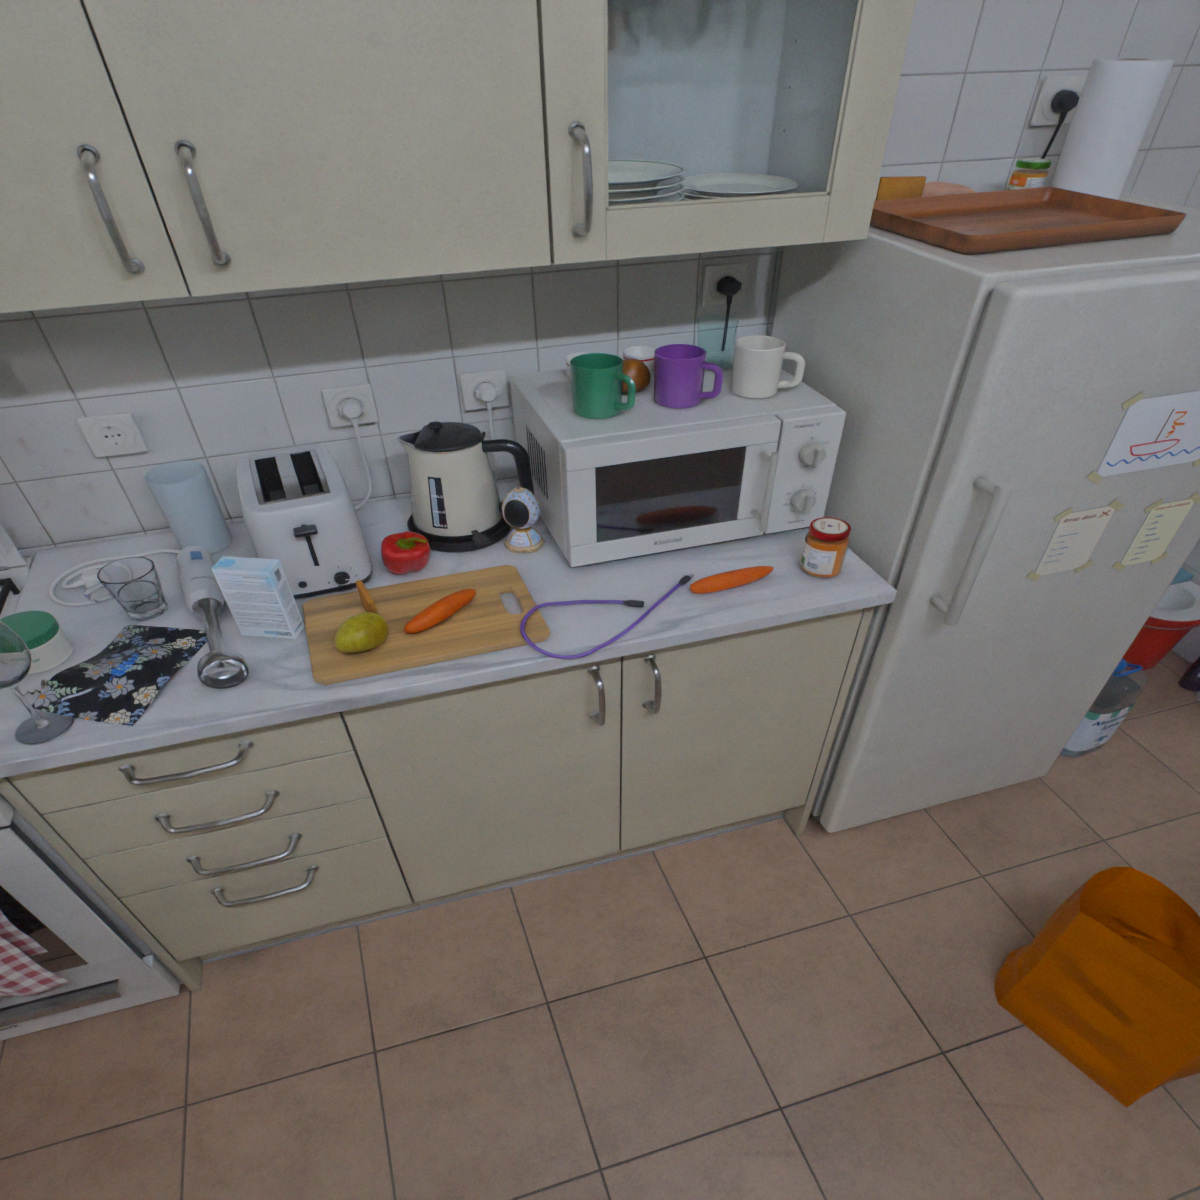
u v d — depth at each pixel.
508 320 1.452
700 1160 1.406
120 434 1.374
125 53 0.819
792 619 1.321
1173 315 1.093
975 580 1.376
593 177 1.027
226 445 1.460
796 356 1.324
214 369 1.364
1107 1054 1.453
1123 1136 1.429
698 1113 1.467
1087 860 1.892
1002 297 1.020
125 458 1.423
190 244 0.950
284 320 1.343
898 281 1.194
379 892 1.600
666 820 1.726
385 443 1.548
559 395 1.393
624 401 1.369
